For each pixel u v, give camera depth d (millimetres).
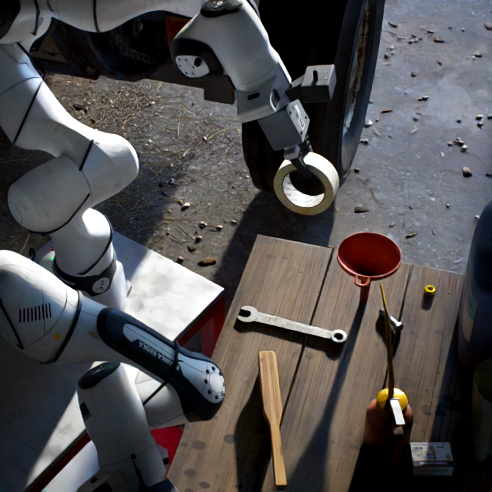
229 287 3457
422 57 4292
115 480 1652
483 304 2011
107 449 1659
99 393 1647
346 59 3169
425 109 4073
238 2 1836
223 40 1841
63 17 2005
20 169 3831
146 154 3889
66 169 2040
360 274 2166
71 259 2160
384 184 3791
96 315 1602
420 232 3631
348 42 3164
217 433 2037
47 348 1576
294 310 2244
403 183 3795
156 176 3811
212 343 2445
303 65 3151
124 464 1652
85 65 2963
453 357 2164
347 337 2197
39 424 2121
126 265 2409
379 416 1942
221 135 3962
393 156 3891
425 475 1976
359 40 3673
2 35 2022
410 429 1958
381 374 2134
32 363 2222
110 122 4008
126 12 2008
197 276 2388
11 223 3646
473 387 2115
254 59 1860
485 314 2027
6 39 2050
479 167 3854
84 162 2053
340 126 3246
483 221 2057
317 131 3203
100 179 2063
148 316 2309
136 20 2983
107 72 3012
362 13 3217
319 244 3590
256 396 2095
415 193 3760
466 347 2104
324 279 2326
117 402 1650
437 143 3941
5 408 2146
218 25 1829
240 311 2241
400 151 3910
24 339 1558
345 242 2203
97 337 1590
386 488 1961
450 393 2104
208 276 3489
